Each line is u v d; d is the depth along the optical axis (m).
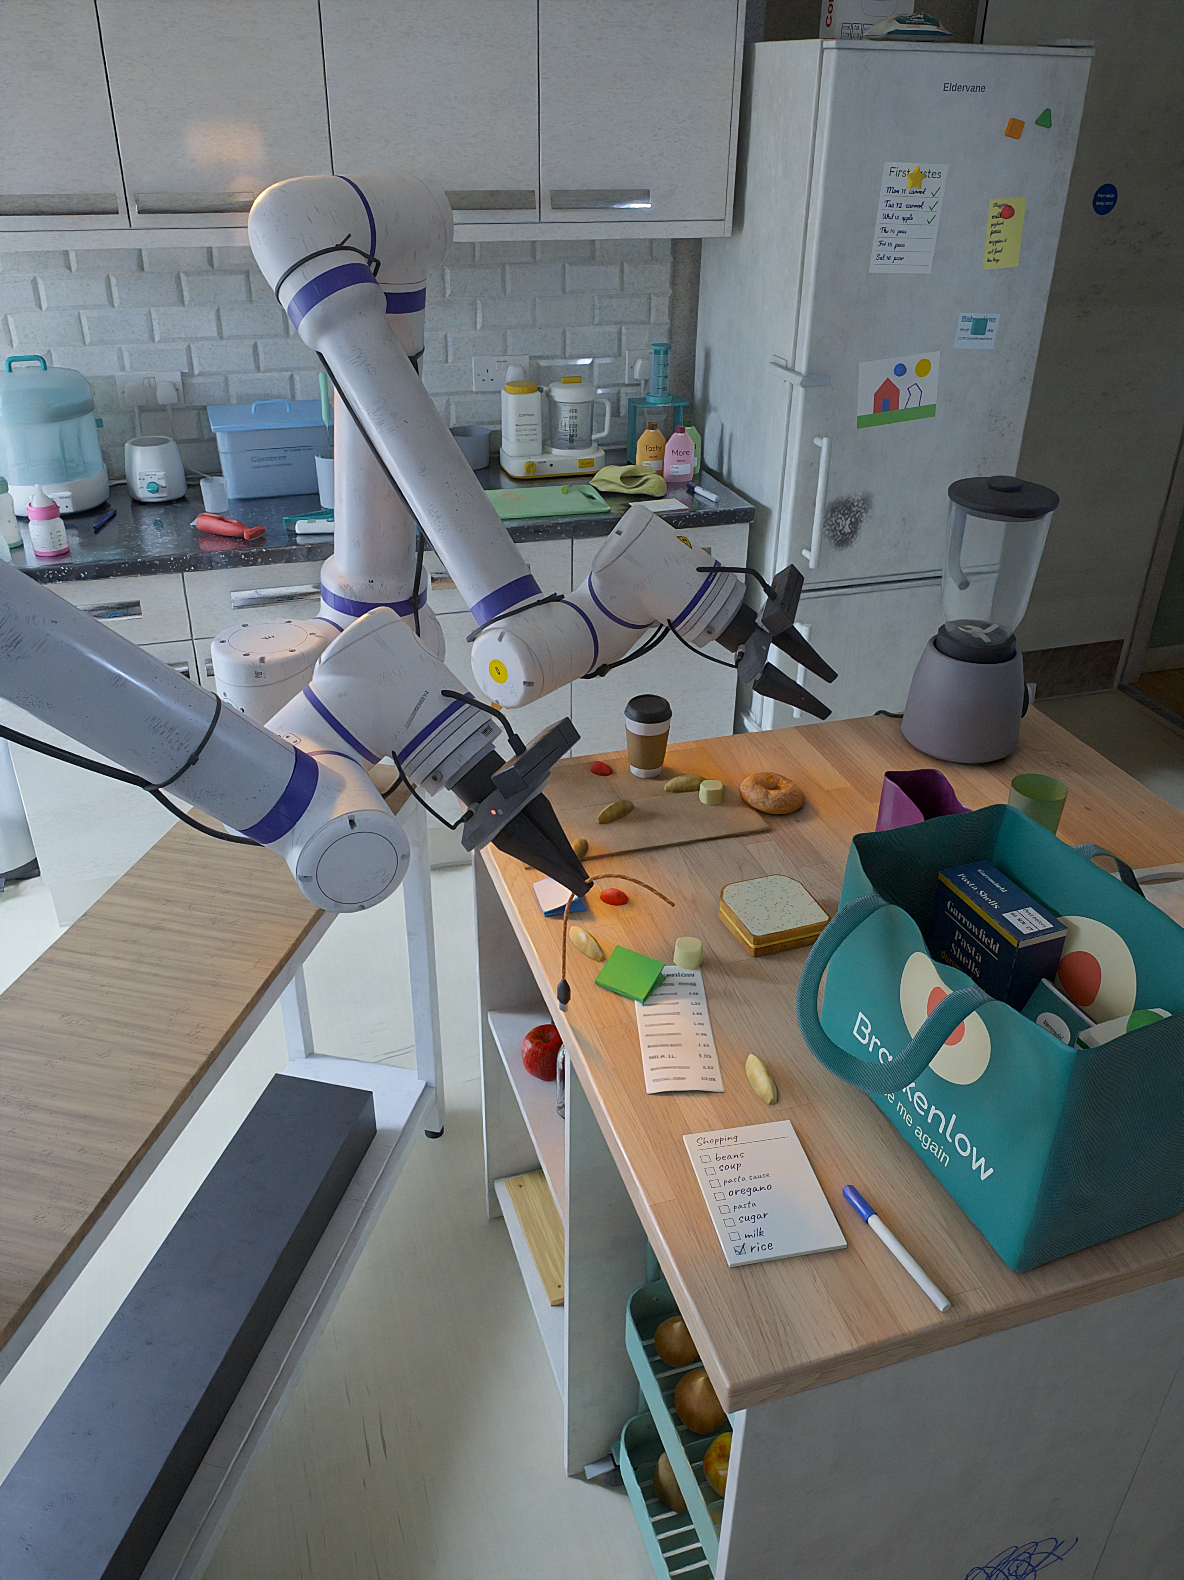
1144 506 3.818
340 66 2.426
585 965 1.374
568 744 1.182
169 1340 1.695
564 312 3.099
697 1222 1.067
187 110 2.384
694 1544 1.712
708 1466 1.380
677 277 3.151
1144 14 3.068
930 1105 1.104
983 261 2.659
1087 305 3.416
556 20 2.503
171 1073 1.372
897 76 2.415
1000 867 1.239
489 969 1.918
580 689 2.985
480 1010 1.953
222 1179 1.944
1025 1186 0.990
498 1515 1.743
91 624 0.901
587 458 3.052
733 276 2.919
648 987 1.325
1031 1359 1.062
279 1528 1.721
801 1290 1.008
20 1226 1.187
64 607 0.887
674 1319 1.543
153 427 2.934
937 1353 1.008
